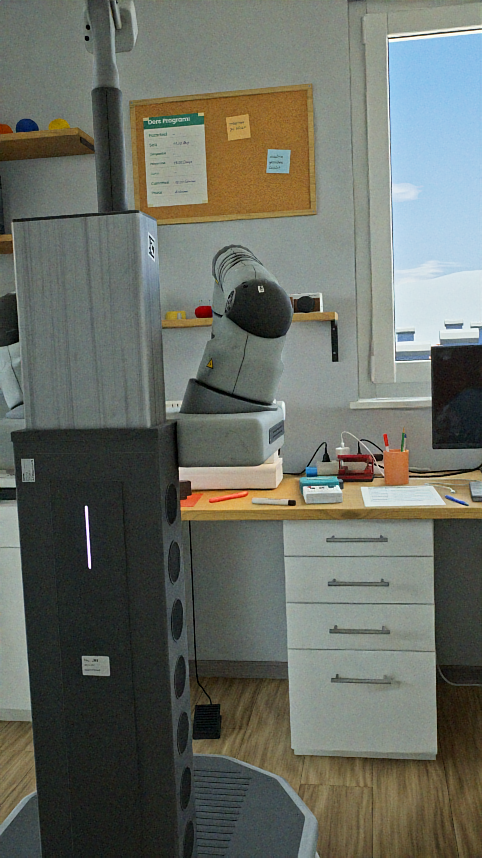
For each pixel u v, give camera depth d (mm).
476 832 1958
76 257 1263
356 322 2821
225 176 2767
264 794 1678
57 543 1298
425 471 2710
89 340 1273
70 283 1269
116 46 1455
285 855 1474
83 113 2835
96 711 1315
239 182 2761
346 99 2690
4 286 2944
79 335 1275
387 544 2193
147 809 1318
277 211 2747
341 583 2182
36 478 1296
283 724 2559
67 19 2811
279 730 2520
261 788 1701
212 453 1335
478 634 2796
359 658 2237
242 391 1444
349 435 2799
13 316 1527
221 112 2747
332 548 2218
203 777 1755
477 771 2234
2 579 2544
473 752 2337
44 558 1307
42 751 1343
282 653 2915
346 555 2214
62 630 1312
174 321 2653
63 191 2874
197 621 2954
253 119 2733
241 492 2373
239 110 2737
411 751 2240
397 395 2838
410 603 2211
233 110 2740
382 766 2281
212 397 1441
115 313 1260
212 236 2806
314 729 2278
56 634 1317
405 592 2198
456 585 2791
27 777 2302
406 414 2761
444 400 2557
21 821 1617
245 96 2729
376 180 2759
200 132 2764
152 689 1295
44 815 1354
